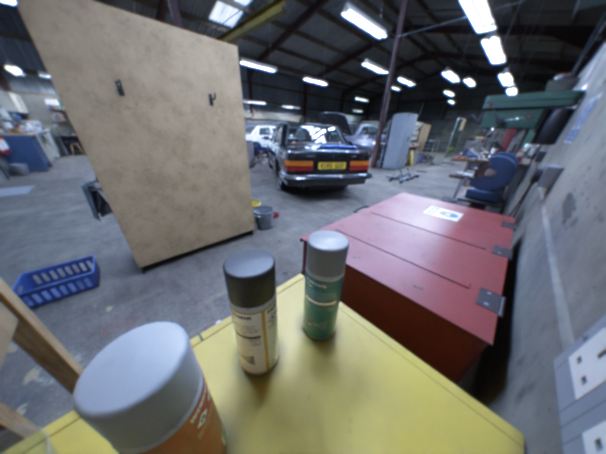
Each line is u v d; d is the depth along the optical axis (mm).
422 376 320
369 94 19703
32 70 6819
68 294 1558
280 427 260
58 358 609
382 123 6749
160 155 1577
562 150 1043
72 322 1368
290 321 403
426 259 607
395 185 5149
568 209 526
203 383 177
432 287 498
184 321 1399
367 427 263
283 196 4027
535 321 397
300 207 3495
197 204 1910
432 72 16244
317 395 293
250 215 2381
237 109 1848
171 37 1383
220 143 1853
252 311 243
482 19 2565
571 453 133
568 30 6428
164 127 1532
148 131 1476
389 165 7201
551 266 460
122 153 1423
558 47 8545
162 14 6798
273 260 249
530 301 467
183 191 1784
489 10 2262
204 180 1874
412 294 474
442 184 5412
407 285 502
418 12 8346
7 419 439
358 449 245
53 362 604
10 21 6313
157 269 1889
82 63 1171
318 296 315
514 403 327
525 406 298
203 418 176
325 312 330
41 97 7053
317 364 331
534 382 306
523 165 2659
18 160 4939
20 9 991
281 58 11256
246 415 270
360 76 14922
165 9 6621
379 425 265
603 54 1432
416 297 466
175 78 1474
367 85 17186
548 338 328
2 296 488
